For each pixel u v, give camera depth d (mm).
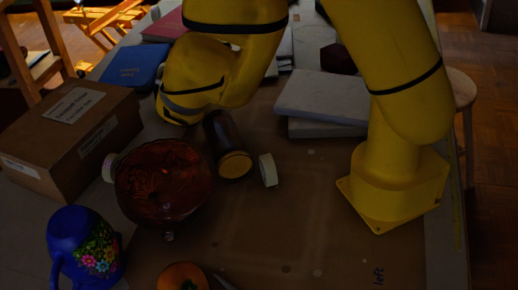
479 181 1689
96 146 795
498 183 1667
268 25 485
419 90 413
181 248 676
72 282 645
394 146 590
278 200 729
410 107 428
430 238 636
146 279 638
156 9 1287
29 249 702
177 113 604
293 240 665
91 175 805
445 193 698
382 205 643
